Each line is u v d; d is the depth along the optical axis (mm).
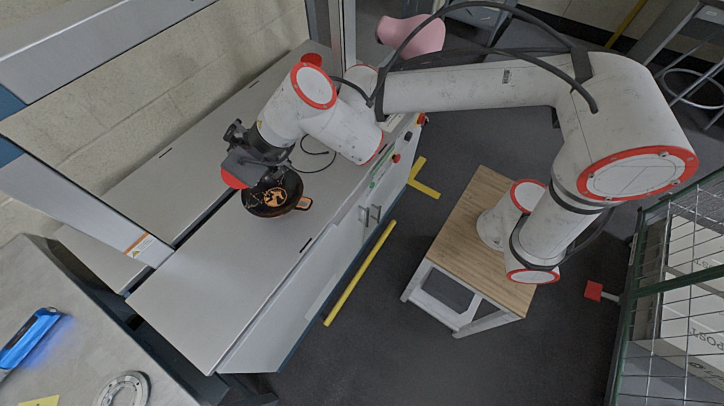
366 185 898
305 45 1236
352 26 960
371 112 524
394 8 2917
